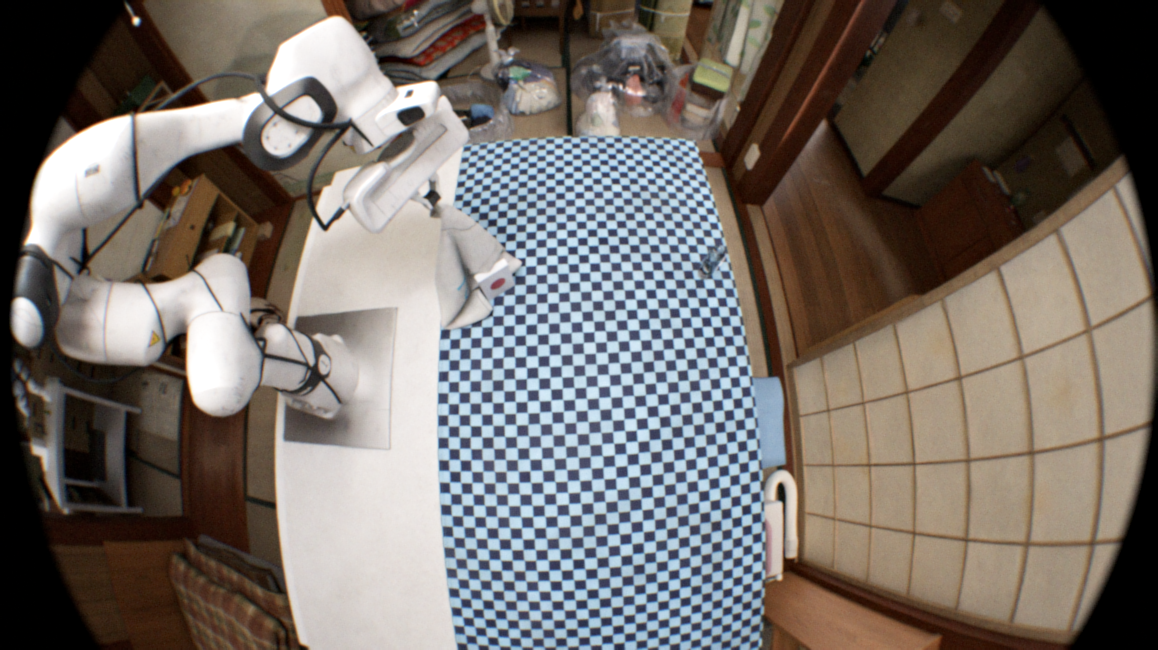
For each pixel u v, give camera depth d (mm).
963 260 1436
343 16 794
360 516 606
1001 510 379
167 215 980
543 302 740
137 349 208
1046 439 288
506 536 613
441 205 490
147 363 233
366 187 361
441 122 405
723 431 678
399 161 379
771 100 1251
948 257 1554
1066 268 234
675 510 635
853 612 722
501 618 564
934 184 1534
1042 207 820
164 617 556
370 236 780
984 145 1032
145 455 1166
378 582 568
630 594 586
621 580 595
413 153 401
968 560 435
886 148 1525
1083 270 185
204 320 305
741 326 739
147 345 222
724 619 568
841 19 655
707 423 682
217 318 320
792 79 1057
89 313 130
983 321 501
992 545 374
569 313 735
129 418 1215
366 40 1532
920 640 427
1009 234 1000
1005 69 492
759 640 549
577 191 821
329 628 519
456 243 585
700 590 588
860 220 1757
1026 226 1003
